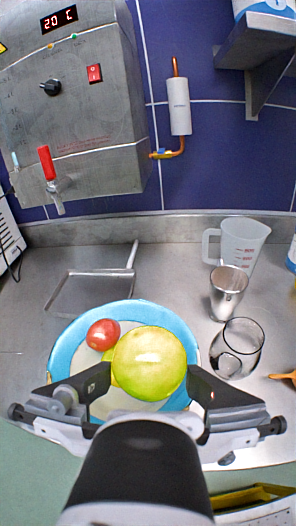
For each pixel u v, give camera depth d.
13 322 0.478
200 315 0.425
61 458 0.785
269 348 0.327
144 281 0.539
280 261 0.513
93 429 0.092
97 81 0.256
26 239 0.771
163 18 0.274
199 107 0.422
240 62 0.275
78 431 0.088
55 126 0.318
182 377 0.162
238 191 0.548
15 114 0.304
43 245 0.776
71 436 0.083
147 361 0.152
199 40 0.301
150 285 0.523
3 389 0.328
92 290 0.533
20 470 0.700
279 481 0.504
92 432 0.091
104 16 0.176
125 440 0.062
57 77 0.255
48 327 0.455
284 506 0.242
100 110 0.293
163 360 0.154
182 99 0.359
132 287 0.513
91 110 0.294
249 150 0.463
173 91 0.352
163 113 0.451
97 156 0.350
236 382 0.295
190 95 0.406
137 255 0.638
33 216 0.740
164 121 0.465
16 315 0.498
